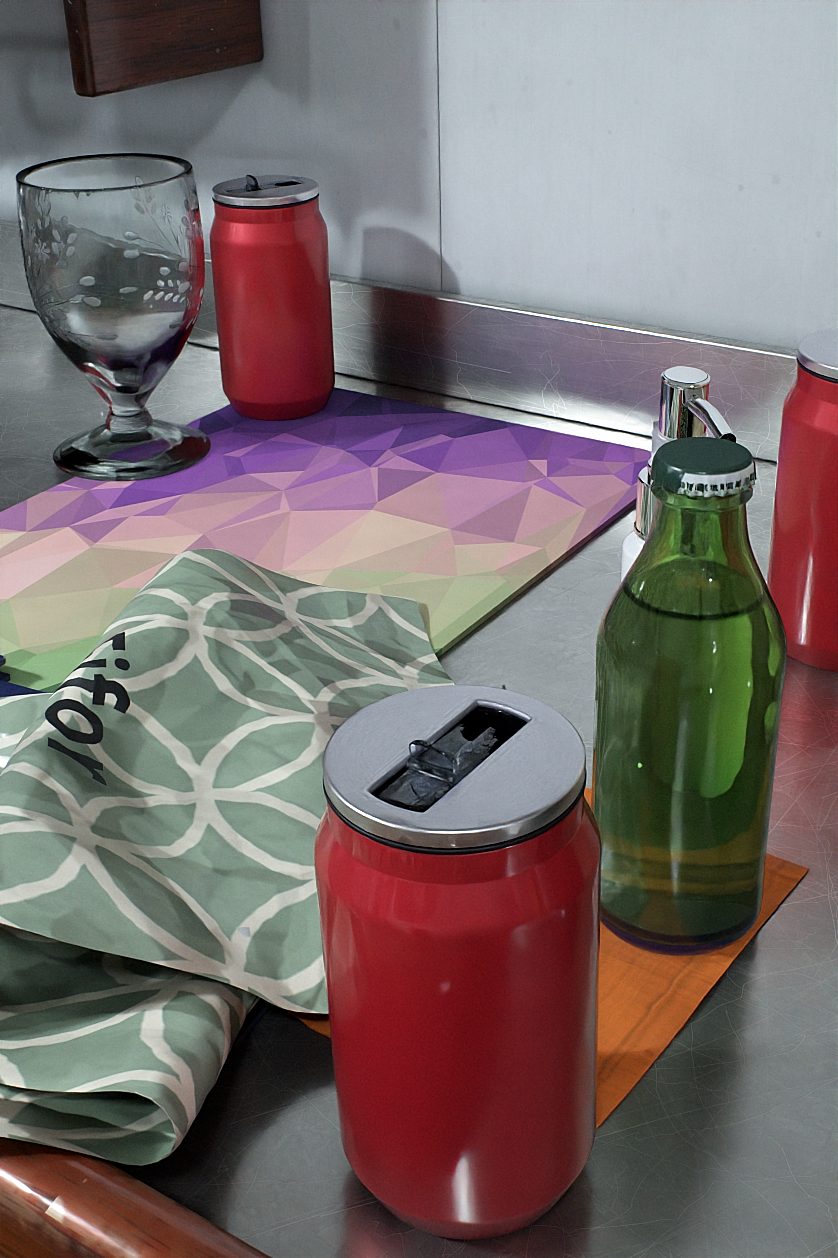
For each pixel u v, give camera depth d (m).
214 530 0.754
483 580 0.698
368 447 0.846
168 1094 0.369
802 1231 0.381
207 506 0.780
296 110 0.919
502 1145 0.359
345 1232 0.385
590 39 0.796
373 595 0.669
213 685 0.547
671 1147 0.406
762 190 0.776
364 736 0.350
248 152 0.952
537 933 0.332
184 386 0.954
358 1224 0.387
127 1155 0.362
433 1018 0.339
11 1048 0.398
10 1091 0.379
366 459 0.831
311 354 0.870
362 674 0.591
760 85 0.755
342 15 0.874
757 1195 0.392
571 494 0.781
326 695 0.564
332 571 0.710
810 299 0.785
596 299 0.855
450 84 0.853
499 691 0.365
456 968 0.331
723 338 0.816
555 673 0.628
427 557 0.721
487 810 0.324
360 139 0.901
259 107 0.934
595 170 0.824
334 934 0.347
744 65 0.756
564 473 0.806
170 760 0.513
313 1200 0.394
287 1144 0.411
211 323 1.010
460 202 0.880
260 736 0.528
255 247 0.834
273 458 0.835
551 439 0.849
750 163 0.774
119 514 0.774
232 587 0.610
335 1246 0.381
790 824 0.532
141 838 0.465
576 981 0.349
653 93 0.788
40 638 0.660
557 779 0.332
